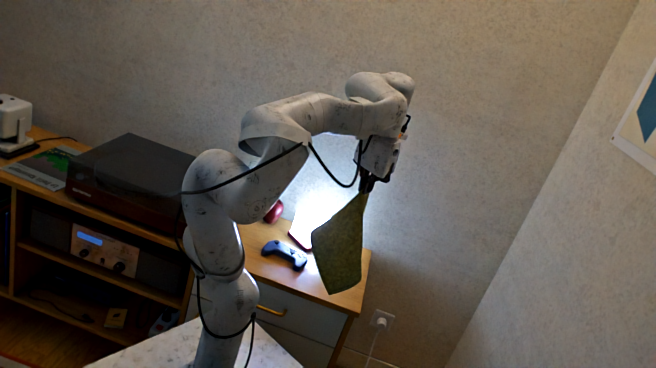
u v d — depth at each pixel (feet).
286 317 4.739
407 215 5.671
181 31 5.367
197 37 5.359
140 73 5.633
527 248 5.075
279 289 4.636
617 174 3.814
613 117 4.207
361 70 5.170
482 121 5.133
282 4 5.070
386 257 5.918
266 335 4.253
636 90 3.969
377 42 5.037
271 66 5.328
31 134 5.709
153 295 4.989
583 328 3.520
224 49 5.353
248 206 2.523
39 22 5.631
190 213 2.742
